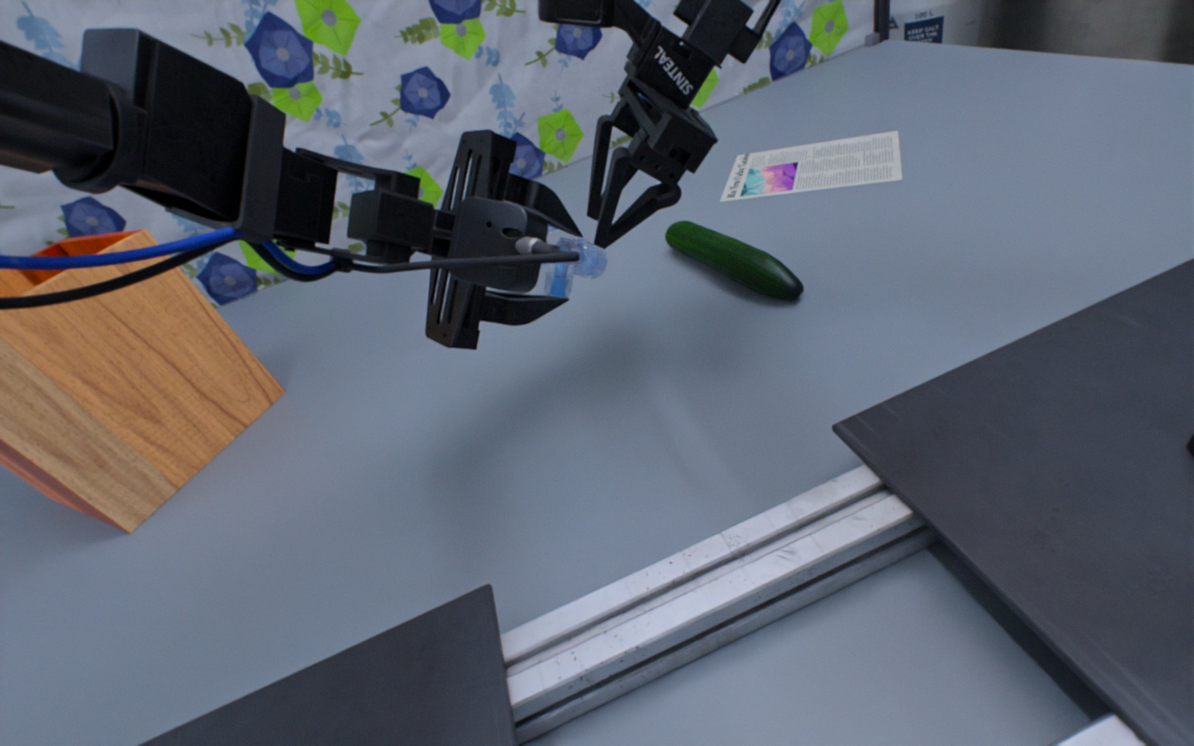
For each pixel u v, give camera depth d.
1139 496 0.260
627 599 0.300
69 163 0.217
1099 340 0.334
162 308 0.554
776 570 0.289
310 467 0.540
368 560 0.428
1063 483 0.275
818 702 0.274
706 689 0.292
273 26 0.790
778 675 0.288
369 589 0.406
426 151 0.934
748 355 0.483
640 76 0.373
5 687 0.435
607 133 0.439
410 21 0.834
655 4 0.919
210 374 0.596
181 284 0.568
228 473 0.573
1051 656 0.261
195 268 0.924
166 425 0.563
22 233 0.831
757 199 0.703
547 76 0.928
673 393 0.473
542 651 0.299
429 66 0.871
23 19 0.714
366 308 0.790
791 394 0.434
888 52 0.993
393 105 0.885
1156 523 0.249
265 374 0.647
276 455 0.573
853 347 0.454
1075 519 0.260
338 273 0.932
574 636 0.300
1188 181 0.493
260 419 0.638
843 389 0.423
